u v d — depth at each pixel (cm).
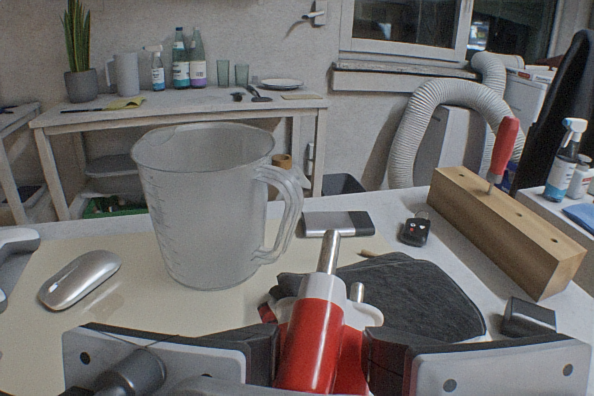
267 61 160.7
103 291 35.6
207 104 121.0
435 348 6.4
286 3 149.4
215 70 155.8
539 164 107.0
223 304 35.8
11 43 119.4
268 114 130.1
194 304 35.4
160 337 6.7
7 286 34.0
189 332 31.8
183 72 143.6
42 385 23.7
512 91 180.5
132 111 112.6
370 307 14.4
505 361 5.6
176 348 6.1
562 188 67.9
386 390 10.1
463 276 41.4
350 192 181.8
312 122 182.9
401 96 190.0
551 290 36.2
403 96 190.4
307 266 42.4
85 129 111.8
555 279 35.0
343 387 11.6
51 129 107.5
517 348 5.9
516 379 5.5
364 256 44.6
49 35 124.3
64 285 32.6
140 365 5.3
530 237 37.5
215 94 138.0
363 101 185.1
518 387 5.5
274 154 185.6
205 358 5.9
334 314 12.1
